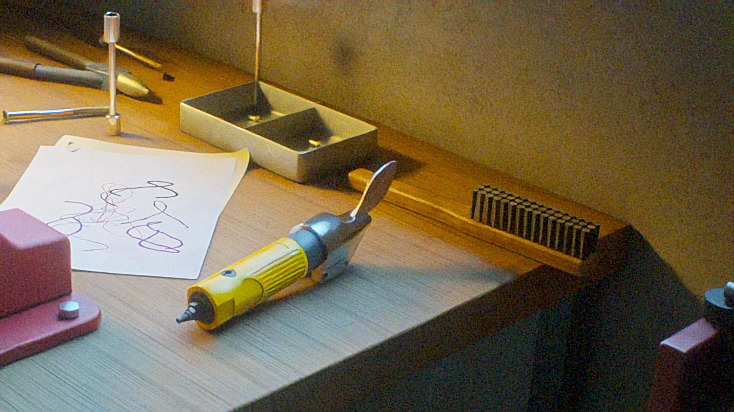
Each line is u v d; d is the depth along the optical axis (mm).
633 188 1422
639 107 1390
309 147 1590
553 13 1439
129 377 1153
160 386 1142
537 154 1507
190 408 1113
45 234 1221
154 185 1494
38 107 1702
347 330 1229
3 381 1143
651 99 1376
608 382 1515
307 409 1176
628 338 1478
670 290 1420
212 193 1480
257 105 1701
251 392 1136
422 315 1254
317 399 1180
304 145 1595
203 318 1217
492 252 1369
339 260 1305
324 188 1499
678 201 1384
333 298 1280
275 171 1527
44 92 1749
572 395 1512
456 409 1707
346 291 1293
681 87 1345
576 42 1427
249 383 1148
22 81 1784
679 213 1387
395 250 1370
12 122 1657
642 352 1469
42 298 1227
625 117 1406
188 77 1805
